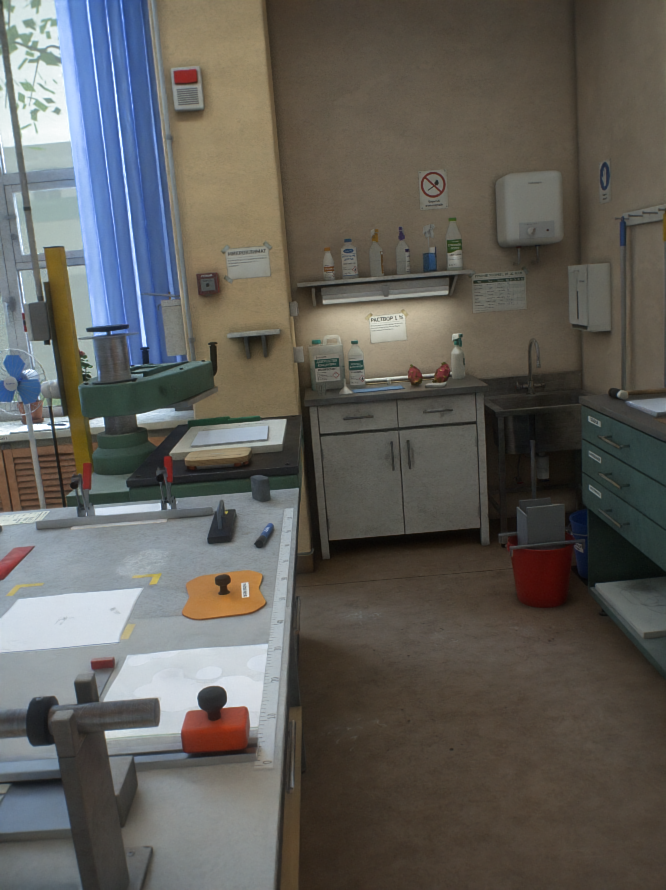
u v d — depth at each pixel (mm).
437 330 4269
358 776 2259
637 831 1939
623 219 3464
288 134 4039
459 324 4265
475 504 4024
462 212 4144
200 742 937
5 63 2676
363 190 4107
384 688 2738
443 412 3921
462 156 4085
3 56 2671
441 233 4163
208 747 939
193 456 2349
